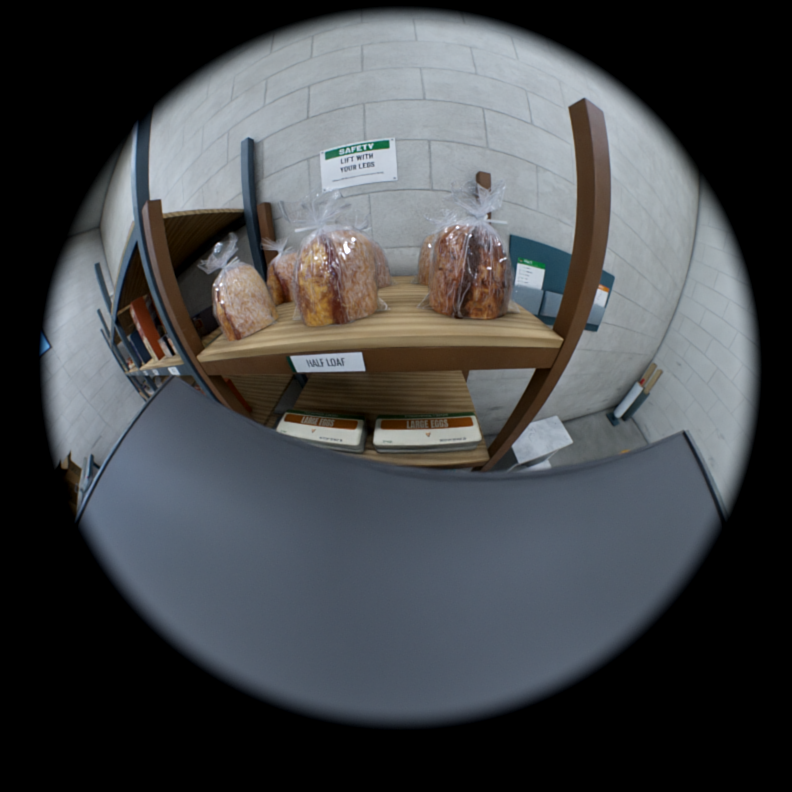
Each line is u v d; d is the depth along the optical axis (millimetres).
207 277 478
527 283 527
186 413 70
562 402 1007
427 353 218
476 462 453
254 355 223
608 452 791
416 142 255
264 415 592
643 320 470
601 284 445
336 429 476
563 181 231
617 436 857
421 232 470
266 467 54
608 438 890
